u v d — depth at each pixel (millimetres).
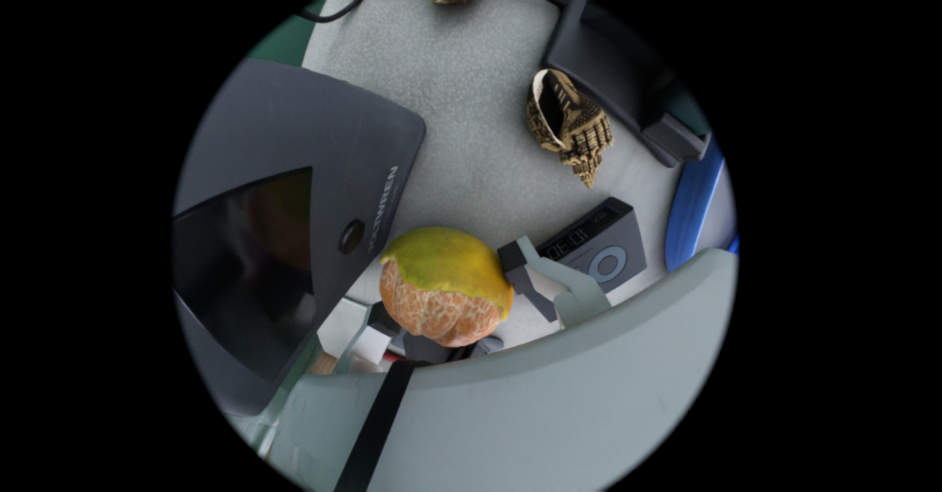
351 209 52
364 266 94
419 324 69
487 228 114
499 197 102
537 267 58
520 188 98
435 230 79
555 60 52
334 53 63
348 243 56
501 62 64
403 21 54
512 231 112
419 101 80
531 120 64
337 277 64
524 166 91
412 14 52
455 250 69
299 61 125
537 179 93
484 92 74
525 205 102
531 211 104
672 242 84
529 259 63
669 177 72
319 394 56
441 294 64
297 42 102
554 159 86
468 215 111
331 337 246
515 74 66
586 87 56
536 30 51
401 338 179
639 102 50
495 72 67
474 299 67
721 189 53
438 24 55
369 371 78
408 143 67
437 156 95
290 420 50
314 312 52
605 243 82
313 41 56
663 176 73
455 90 75
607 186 87
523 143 85
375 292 162
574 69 52
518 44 57
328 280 57
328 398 52
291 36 89
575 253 88
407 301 66
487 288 66
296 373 417
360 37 59
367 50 64
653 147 61
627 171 79
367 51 64
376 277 151
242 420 150
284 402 338
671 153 51
